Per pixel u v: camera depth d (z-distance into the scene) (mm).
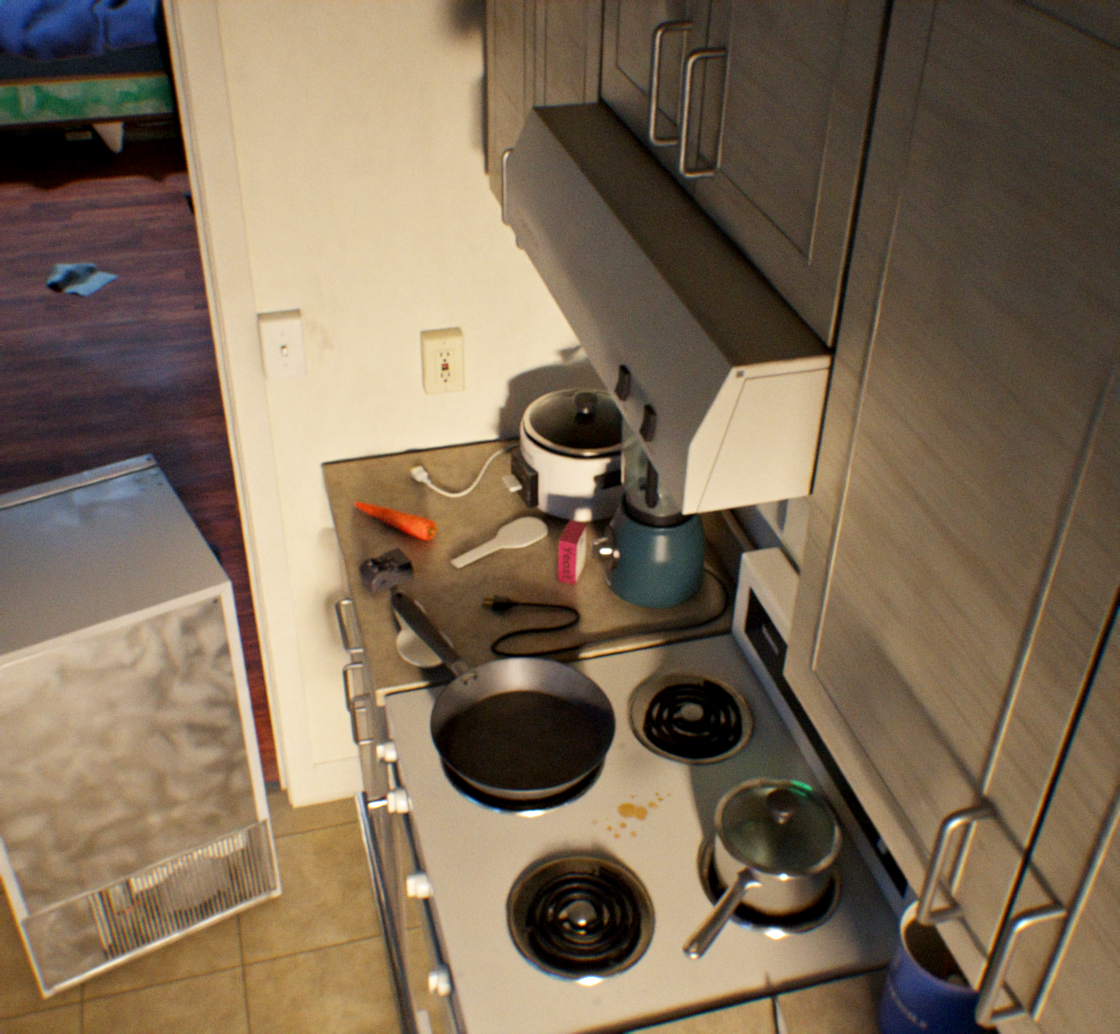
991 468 828
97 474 2471
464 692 1895
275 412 2348
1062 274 731
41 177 5822
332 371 2332
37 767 2210
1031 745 829
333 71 2032
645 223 1228
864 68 911
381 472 2404
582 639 2042
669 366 1095
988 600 854
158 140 6216
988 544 844
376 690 1944
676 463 1079
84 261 5143
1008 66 752
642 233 1209
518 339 2399
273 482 2415
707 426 1035
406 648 1999
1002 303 791
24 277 5019
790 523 1948
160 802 2399
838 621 1081
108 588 2200
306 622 2642
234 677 2337
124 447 4080
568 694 1912
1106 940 781
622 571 2076
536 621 2075
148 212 5536
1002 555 830
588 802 1780
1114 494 715
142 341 4631
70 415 4225
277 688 2704
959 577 885
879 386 955
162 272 5077
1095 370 716
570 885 1655
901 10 854
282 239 2166
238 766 2456
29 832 2273
